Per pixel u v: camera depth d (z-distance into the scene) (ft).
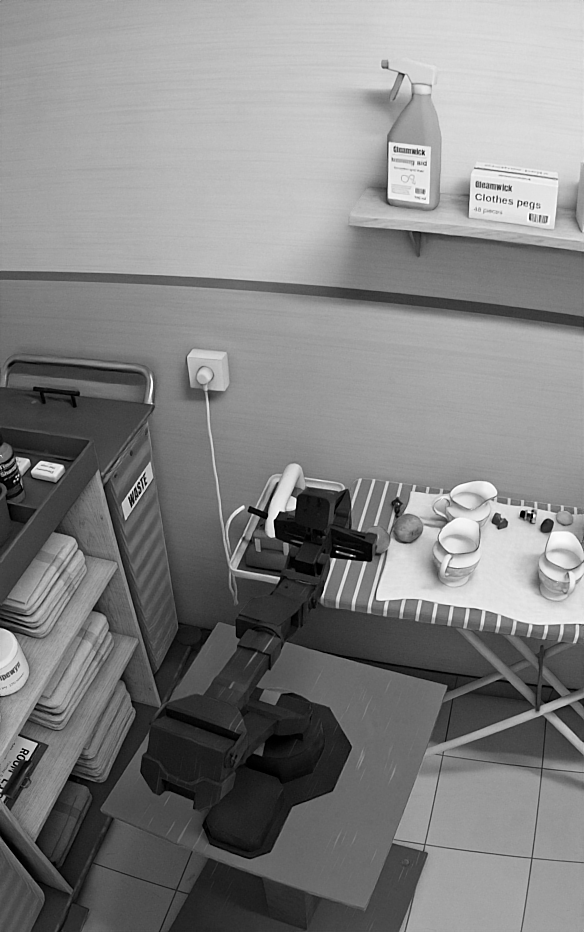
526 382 4.984
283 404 5.676
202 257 5.105
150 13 4.088
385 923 5.171
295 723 3.224
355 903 2.934
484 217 3.916
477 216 3.927
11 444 4.966
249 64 4.170
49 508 4.271
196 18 4.050
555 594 4.305
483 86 3.877
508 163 4.123
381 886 5.461
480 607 4.317
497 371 5.001
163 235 5.077
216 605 7.364
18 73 4.540
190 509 6.638
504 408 5.157
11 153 4.956
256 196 4.720
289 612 3.072
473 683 5.948
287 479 4.738
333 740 3.661
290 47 4.040
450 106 4.013
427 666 7.069
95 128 4.688
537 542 4.744
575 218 4.001
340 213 4.640
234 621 7.441
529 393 5.027
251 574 4.666
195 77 4.305
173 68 4.298
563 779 6.185
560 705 4.963
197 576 7.172
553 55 3.629
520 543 4.746
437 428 5.419
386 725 3.751
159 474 6.486
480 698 7.052
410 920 5.208
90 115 4.635
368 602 4.417
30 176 5.040
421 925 5.160
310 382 5.490
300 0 3.834
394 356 5.166
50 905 4.838
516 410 5.138
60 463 4.830
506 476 5.496
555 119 3.865
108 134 4.695
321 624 7.097
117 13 4.129
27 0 4.173
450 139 4.140
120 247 5.225
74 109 4.631
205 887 5.509
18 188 5.127
